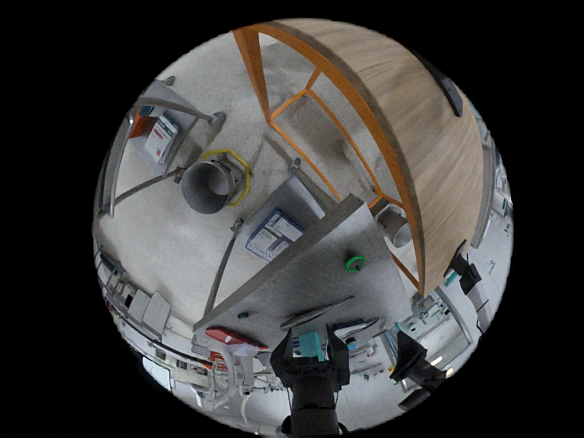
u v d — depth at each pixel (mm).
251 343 322
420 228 172
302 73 565
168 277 1262
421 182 122
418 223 169
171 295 1465
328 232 165
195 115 392
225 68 424
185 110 303
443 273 355
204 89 481
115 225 677
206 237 1091
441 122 80
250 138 772
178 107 252
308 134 824
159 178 484
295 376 121
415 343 169
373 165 1012
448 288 1459
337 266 201
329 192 1085
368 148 929
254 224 792
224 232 1103
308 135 828
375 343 1841
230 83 516
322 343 509
